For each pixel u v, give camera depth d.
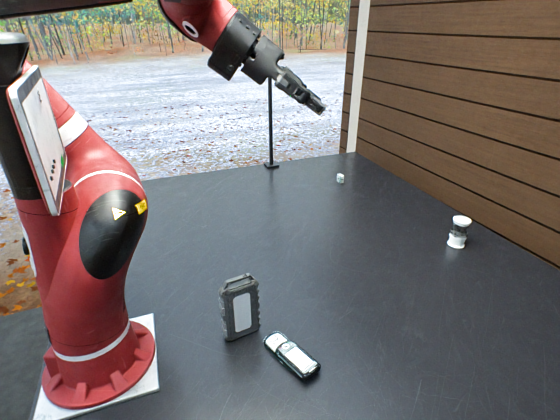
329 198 1.436
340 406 0.674
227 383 0.718
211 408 0.674
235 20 0.621
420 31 1.548
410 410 0.667
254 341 0.809
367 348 0.789
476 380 0.720
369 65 1.901
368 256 1.088
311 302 0.916
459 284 0.972
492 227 1.397
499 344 0.797
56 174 0.537
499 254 1.091
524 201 1.262
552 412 0.664
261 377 0.729
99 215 0.585
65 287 0.590
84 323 0.621
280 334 0.812
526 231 1.275
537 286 0.963
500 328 0.837
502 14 1.218
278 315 0.878
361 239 1.171
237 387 0.710
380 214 1.316
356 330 0.834
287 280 0.994
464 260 1.066
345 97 2.163
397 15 1.655
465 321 0.856
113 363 0.694
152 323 0.848
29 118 0.445
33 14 0.475
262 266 1.050
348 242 1.156
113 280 0.613
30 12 0.472
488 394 0.694
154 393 0.702
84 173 0.664
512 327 0.840
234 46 0.631
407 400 0.684
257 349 0.790
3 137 0.496
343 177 1.552
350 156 1.861
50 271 0.591
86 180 0.632
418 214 1.313
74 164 0.701
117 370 0.704
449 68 1.446
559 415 0.659
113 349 0.688
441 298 0.925
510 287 0.961
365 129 2.035
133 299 0.935
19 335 1.843
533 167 1.212
